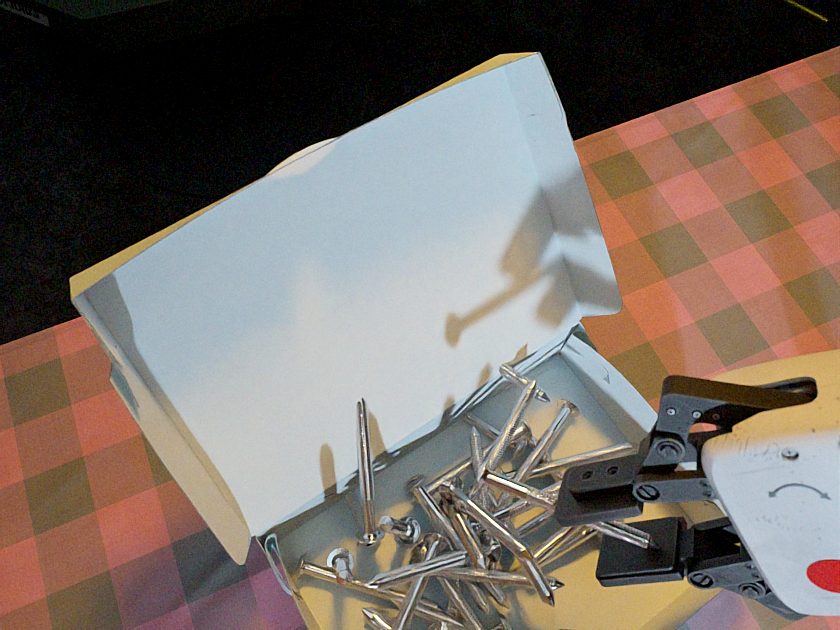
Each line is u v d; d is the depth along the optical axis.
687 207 0.544
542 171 0.379
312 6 1.683
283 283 0.338
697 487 0.279
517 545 0.351
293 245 0.335
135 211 1.423
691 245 0.529
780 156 0.566
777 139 0.574
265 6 1.017
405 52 1.618
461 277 0.381
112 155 1.486
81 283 0.280
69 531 0.436
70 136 1.508
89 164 1.475
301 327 0.349
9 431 0.464
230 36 1.606
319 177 0.331
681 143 0.572
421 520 0.431
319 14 1.654
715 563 0.302
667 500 0.288
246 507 0.364
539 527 0.420
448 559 0.383
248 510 0.365
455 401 0.403
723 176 0.557
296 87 1.540
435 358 0.389
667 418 0.275
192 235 0.313
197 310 0.324
